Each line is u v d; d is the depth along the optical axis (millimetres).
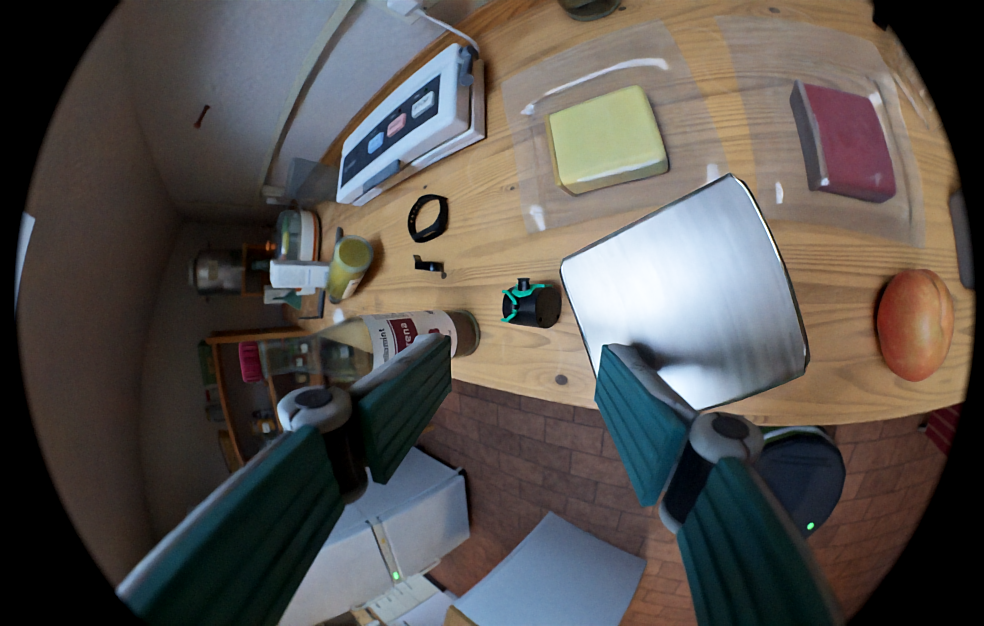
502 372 324
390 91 456
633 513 971
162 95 181
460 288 364
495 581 797
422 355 84
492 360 334
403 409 66
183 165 449
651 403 56
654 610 766
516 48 291
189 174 510
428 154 362
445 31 321
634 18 187
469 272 353
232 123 399
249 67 268
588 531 1107
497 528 1504
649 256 107
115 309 332
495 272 327
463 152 357
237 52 218
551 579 821
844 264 102
